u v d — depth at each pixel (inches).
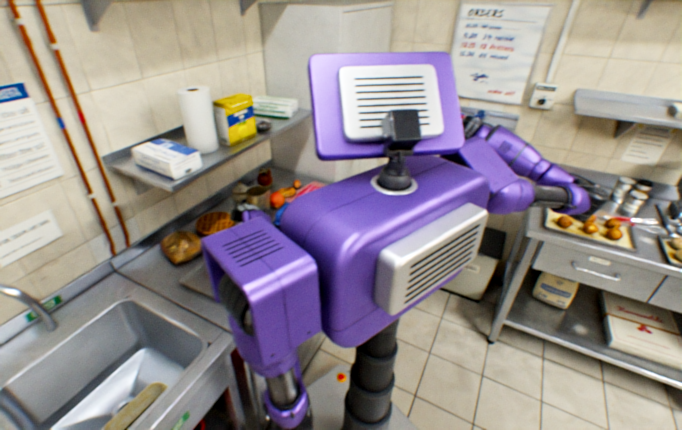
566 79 74.61
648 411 72.86
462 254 31.39
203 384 42.99
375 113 29.53
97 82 46.63
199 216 68.94
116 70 48.35
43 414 44.83
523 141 50.96
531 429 69.74
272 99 68.79
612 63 69.86
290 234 28.33
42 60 40.72
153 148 48.56
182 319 48.10
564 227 66.14
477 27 77.39
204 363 42.63
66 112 44.38
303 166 82.89
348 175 86.50
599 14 67.36
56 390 45.55
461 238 29.72
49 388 44.67
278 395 33.13
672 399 75.00
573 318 81.06
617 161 77.25
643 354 72.07
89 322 47.47
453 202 30.27
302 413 35.80
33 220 44.22
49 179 44.54
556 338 76.48
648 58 67.03
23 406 42.35
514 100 80.73
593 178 80.20
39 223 44.92
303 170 83.49
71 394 47.55
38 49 40.11
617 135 73.20
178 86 57.77
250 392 56.98
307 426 36.82
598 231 65.68
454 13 78.58
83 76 44.95
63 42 42.04
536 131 82.00
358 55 31.16
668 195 75.01
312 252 26.31
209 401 45.24
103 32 45.59
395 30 86.17
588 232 64.25
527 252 69.98
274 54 72.17
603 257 62.84
